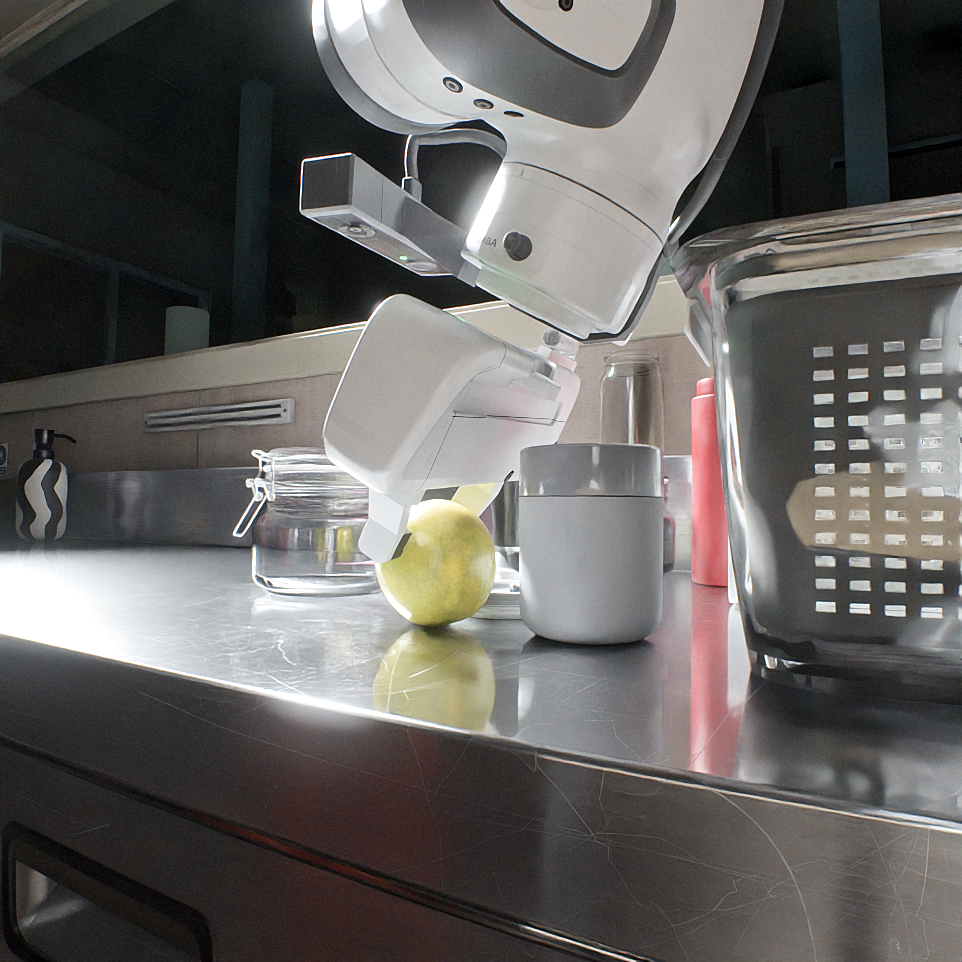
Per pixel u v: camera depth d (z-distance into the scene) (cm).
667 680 24.7
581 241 28.4
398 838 19.7
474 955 20.6
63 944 32.4
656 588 31.3
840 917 14.1
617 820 16.6
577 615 30.1
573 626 30.1
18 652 30.2
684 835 15.8
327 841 21.0
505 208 29.3
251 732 22.8
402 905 21.9
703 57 26.8
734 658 28.3
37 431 109.6
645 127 27.4
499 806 18.2
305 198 31.0
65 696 28.2
